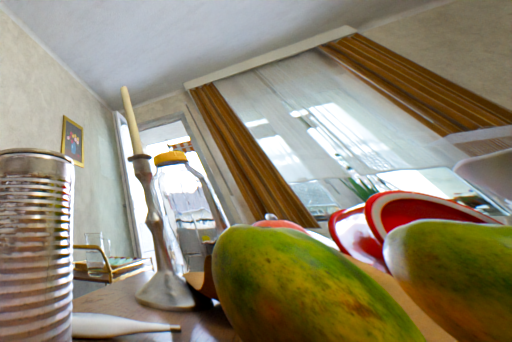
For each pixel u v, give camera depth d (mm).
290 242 102
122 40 2095
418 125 1596
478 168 141
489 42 1502
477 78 1442
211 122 2231
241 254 107
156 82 2688
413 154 1390
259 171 1716
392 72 1610
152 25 1950
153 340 134
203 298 196
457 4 1713
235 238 117
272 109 2017
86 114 2363
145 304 199
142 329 138
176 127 3670
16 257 88
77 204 1542
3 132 1215
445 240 98
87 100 2565
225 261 113
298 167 1678
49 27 1949
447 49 1603
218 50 2233
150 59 2331
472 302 85
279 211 1544
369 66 1688
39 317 80
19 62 1644
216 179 2005
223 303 108
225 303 106
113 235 1801
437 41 1659
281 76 2189
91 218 1623
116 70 2478
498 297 81
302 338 79
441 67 1568
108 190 2065
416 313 130
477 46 1524
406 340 73
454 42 1602
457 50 1570
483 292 84
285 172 1708
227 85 2433
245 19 1912
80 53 2235
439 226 103
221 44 2162
